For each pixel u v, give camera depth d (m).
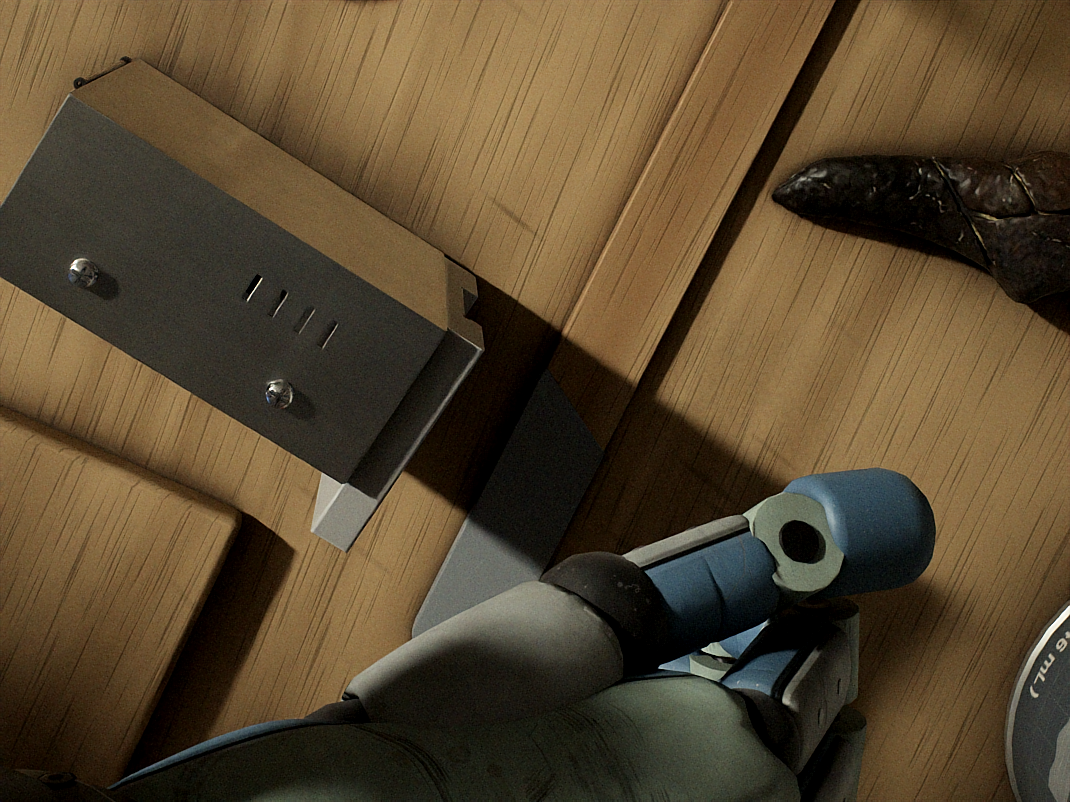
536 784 0.211
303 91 0.469
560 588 0.233
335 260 0.385
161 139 0.388
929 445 0.500
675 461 0.498
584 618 0.229
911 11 0.471
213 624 0.504
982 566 0.510
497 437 0.494
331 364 0.390
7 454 0.477
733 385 0.494
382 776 0.204
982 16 0.472
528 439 0.490
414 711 0.215
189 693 0.509
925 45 0.473
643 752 0.218
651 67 0.471
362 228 0.439
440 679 0.218
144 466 0.492
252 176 0.413
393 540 0.500
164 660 0.494
